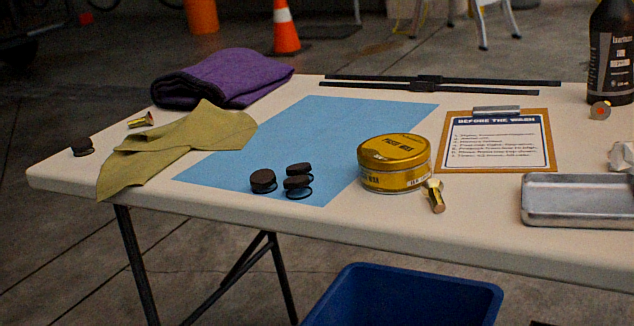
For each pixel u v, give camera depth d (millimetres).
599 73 1060
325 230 868
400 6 5304
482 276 1919
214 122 1211
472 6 4125
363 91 1326
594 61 1060
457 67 3870
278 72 1430
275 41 4713
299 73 4216
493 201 835
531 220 760
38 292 2167
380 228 822
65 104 4289
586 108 1082
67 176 1119
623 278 686
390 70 3999
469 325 1474
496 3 5369
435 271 1974
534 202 813
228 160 1081
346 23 5432
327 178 965
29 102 4459
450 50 4236
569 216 744
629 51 1036
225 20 6301
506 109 1089
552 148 948
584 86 1180
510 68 3716
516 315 1738
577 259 705
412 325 1551
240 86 1338
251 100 1334
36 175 1158
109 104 4150
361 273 1563
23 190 3006
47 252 2418
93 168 1131
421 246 800
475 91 1221
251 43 5214
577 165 897
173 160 1100
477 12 4102
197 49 5276
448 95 1234
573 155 927
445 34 4642
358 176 957
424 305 1512
